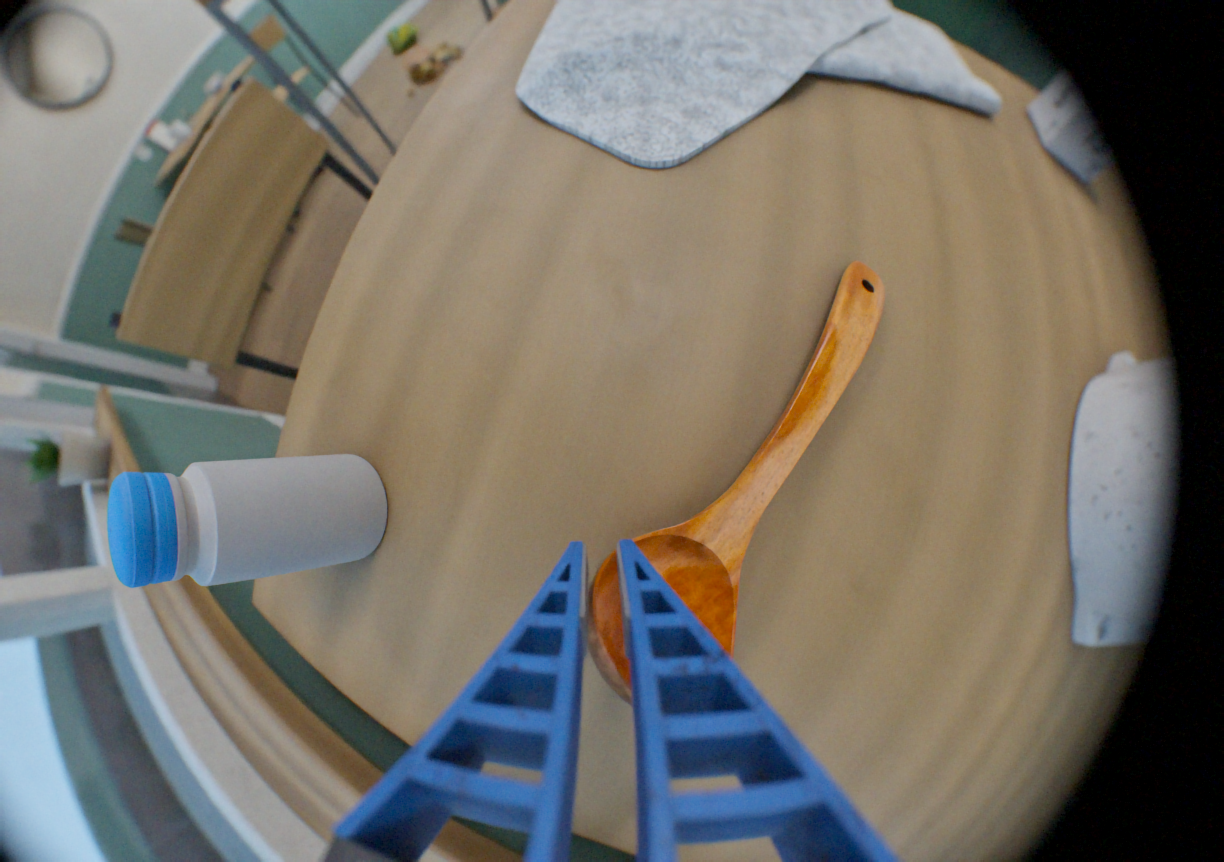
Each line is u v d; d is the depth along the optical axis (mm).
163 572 63
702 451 110
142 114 659
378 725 204
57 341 682
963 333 72
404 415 153
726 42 93
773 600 96
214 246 267
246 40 260
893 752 64
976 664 55
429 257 158
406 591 145
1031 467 53
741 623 99
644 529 115
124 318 205
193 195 221
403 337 158
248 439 785
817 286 98
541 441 130
